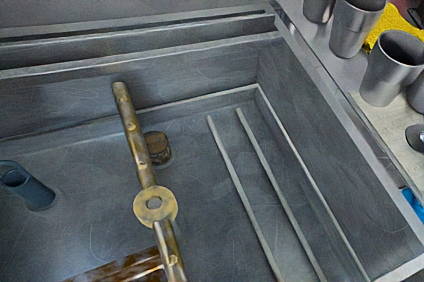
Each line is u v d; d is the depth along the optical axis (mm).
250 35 505
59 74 403
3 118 513
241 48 504
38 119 542
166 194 396
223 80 665
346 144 453
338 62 510
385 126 449
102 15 463
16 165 446
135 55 436
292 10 564
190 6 511
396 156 423
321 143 523
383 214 424
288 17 554
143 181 401
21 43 390
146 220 375
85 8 445
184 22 509
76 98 539
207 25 481
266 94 685
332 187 537
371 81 430
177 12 510
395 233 412
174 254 361
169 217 391
